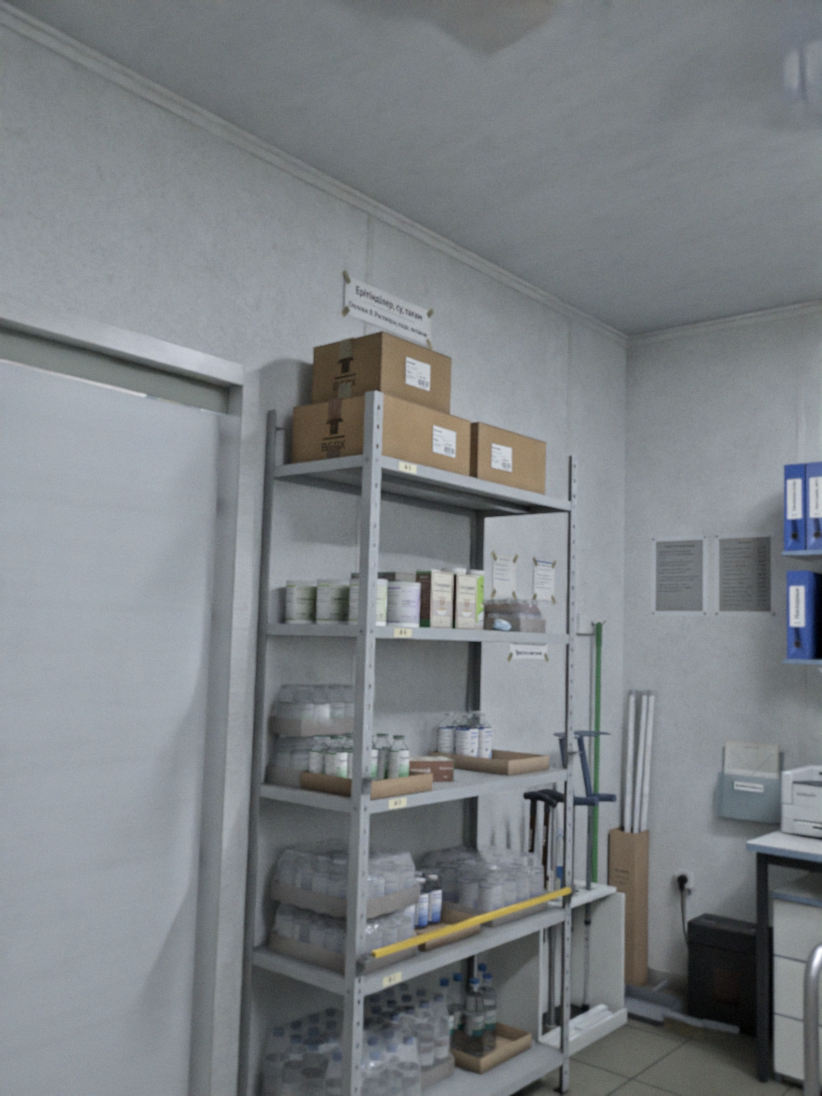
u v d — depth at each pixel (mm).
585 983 3652
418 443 2687
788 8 2130
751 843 3239
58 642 2317
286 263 2843
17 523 2250
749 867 3868
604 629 4181
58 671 2314
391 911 2571
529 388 3804
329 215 2987
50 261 2271
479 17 2192
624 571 4331
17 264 2208
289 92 2517
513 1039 3139
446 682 3339
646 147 2740
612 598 4245
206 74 2447
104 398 2436
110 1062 2380
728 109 2535
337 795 2506
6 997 2188
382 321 3149
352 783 2428
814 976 1662
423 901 2842
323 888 2541
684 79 2407
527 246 3446
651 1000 3859
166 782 2533
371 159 2855
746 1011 3571
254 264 2749
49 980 2268
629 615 4297
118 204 2417
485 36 2260
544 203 3106
